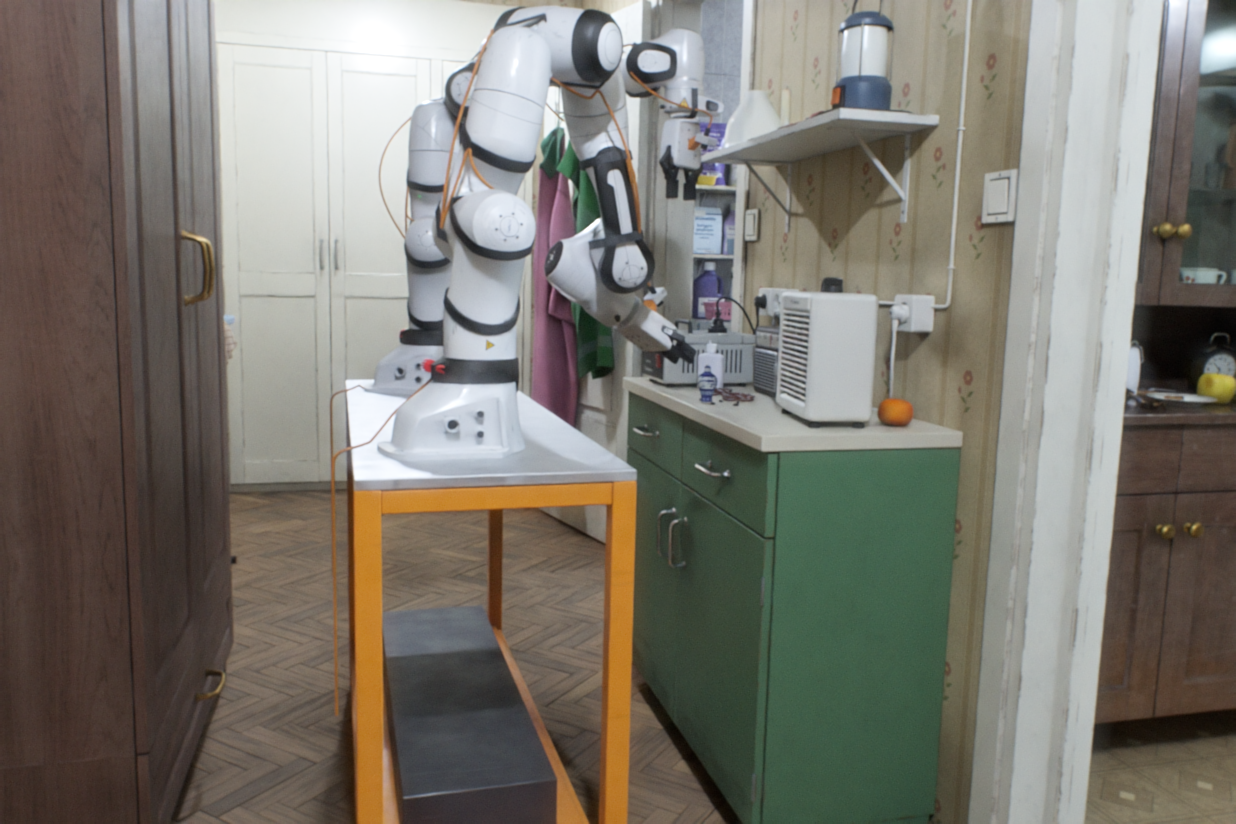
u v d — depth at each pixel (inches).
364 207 177.53
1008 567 61.65
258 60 169.54
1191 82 80.69
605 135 63.50
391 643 82.94
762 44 99.91
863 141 72.24
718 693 73.09
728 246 192.67
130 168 57.67
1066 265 58.06
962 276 66.82
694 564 78.18
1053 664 61.83
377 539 49.96
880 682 68.03
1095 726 92.56
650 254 66.81
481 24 178.08
